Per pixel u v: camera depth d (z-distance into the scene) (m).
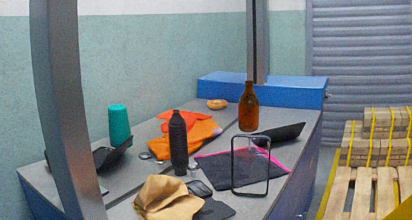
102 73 0.911
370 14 2.046
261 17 1.222
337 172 1.462
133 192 0.555
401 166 1.327
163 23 1.225
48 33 0.384
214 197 0.536
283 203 0.583
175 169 0.636
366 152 1.461
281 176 0.612
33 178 0.510
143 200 0.427
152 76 1.141
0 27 0.597
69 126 0.394
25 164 0.588
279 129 0.780
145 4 1.129
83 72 0.840
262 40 1.216
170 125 0.638
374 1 2.031
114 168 0.645
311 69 2.225
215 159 0.713
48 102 0.391
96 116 0.864
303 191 0.927
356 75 2.073
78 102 0.419
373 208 1.143
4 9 0.611
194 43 1.432
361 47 2.066
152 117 1.117
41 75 0.399
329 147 2.088
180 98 1.301
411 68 1.844
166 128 0.920
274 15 2.482
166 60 1.229
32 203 0.500
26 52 0.664
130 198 0.513
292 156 0.715
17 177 0.551
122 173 0.624
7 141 0.558
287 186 0.605
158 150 0.737
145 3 1.129
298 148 0.761
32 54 0.414
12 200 0.508
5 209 0.474
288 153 0.737
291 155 0.722
